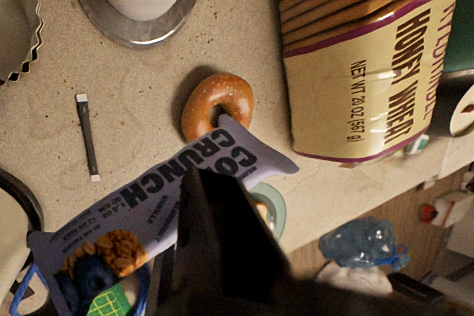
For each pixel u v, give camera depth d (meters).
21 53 0.232
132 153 0.320
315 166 0.404
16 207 0.270
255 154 0.139
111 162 0.319
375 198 0.476
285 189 0.411
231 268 0.090
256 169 0.127
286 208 0.431
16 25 0.223
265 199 0.391
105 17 0.241
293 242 0.476
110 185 0.333
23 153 0.289
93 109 0.286
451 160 0.480
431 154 0.458
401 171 0.459
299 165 0.395
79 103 0.275
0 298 0.209
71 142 0.296
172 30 0.259
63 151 0.299
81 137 0.296
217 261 0.061
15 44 0.228
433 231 2.215
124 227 0.119
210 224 0.071
